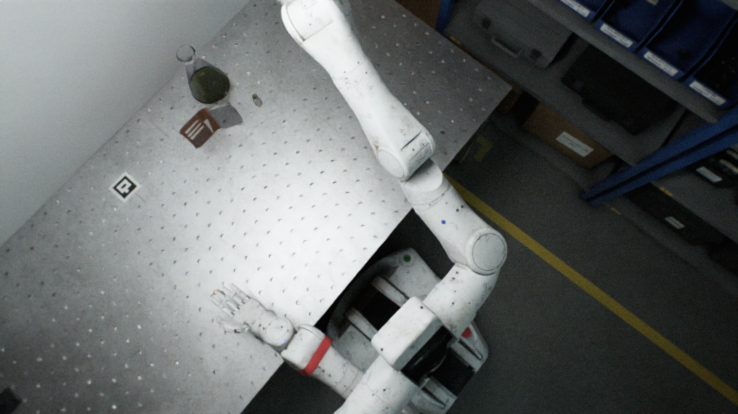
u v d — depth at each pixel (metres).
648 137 1.794
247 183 1.472
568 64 1.858
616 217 2.257
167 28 1.387
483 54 1.865
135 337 1.370
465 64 1.563
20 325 1.376
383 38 1.582
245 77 1.549
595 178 2.173
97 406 1.329
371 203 1.460
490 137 2.341
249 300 1.277
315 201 1.460
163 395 1.336
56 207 1.452
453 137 1.508
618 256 2.216
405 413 1.133
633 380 2.097
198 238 1.446
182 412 1.327
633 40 1.354
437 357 0.915
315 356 1.109
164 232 1.437
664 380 2.098
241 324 1.223
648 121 1.701
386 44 1.578
